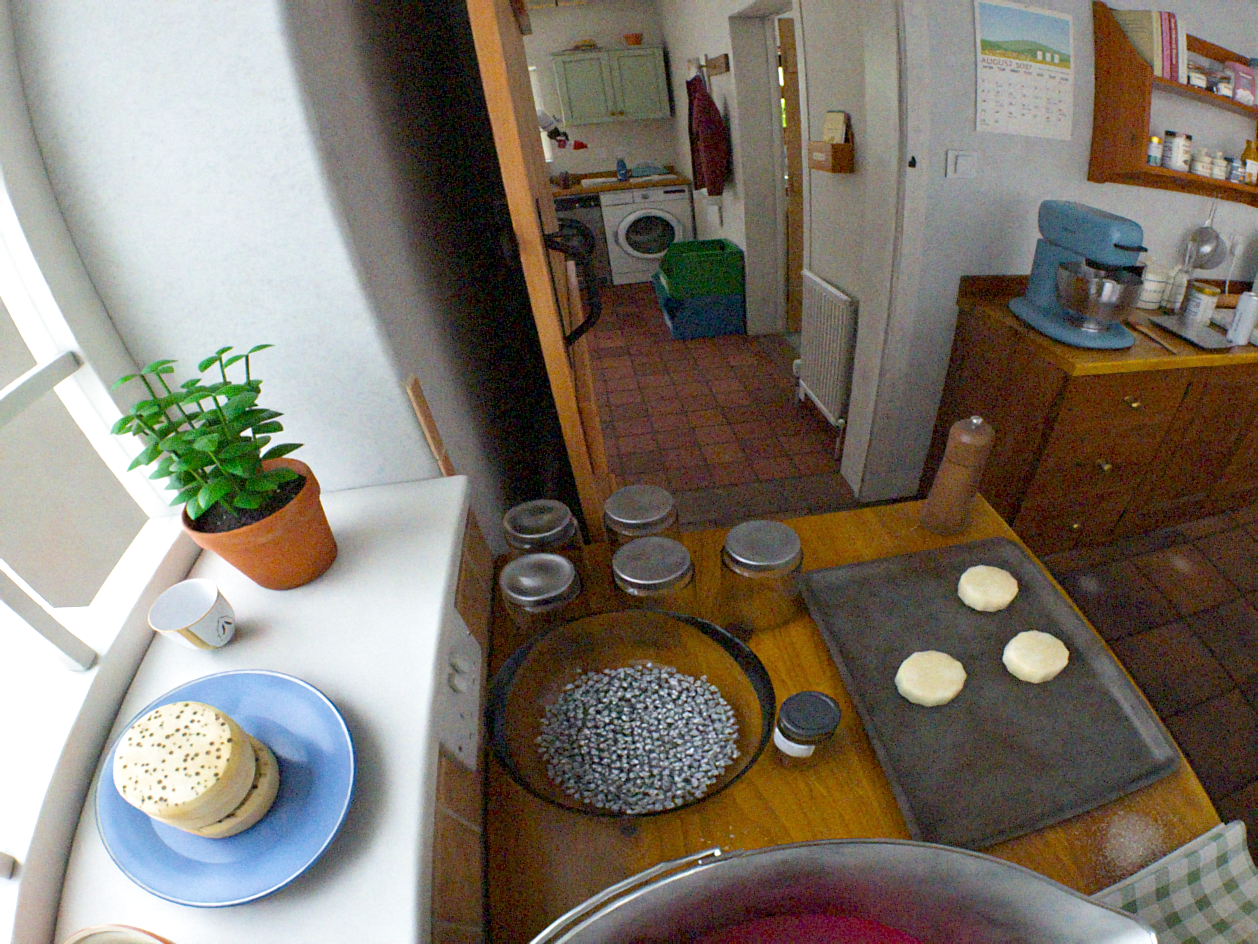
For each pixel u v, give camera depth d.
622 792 0.426
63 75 0.264
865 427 1.868
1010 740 0.435
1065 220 1.100
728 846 0.397
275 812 0.284
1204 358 1.101
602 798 0.417
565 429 0.705
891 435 1.810
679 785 0.419
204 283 0.421
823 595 0.614
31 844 0.216
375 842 0.276
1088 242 1.046
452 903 0.320
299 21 0.305
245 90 0.319
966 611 0.568
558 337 0.621
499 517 0.833
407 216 0.584
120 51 0.267
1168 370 1.157
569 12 3.298
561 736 0.478
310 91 0.340
